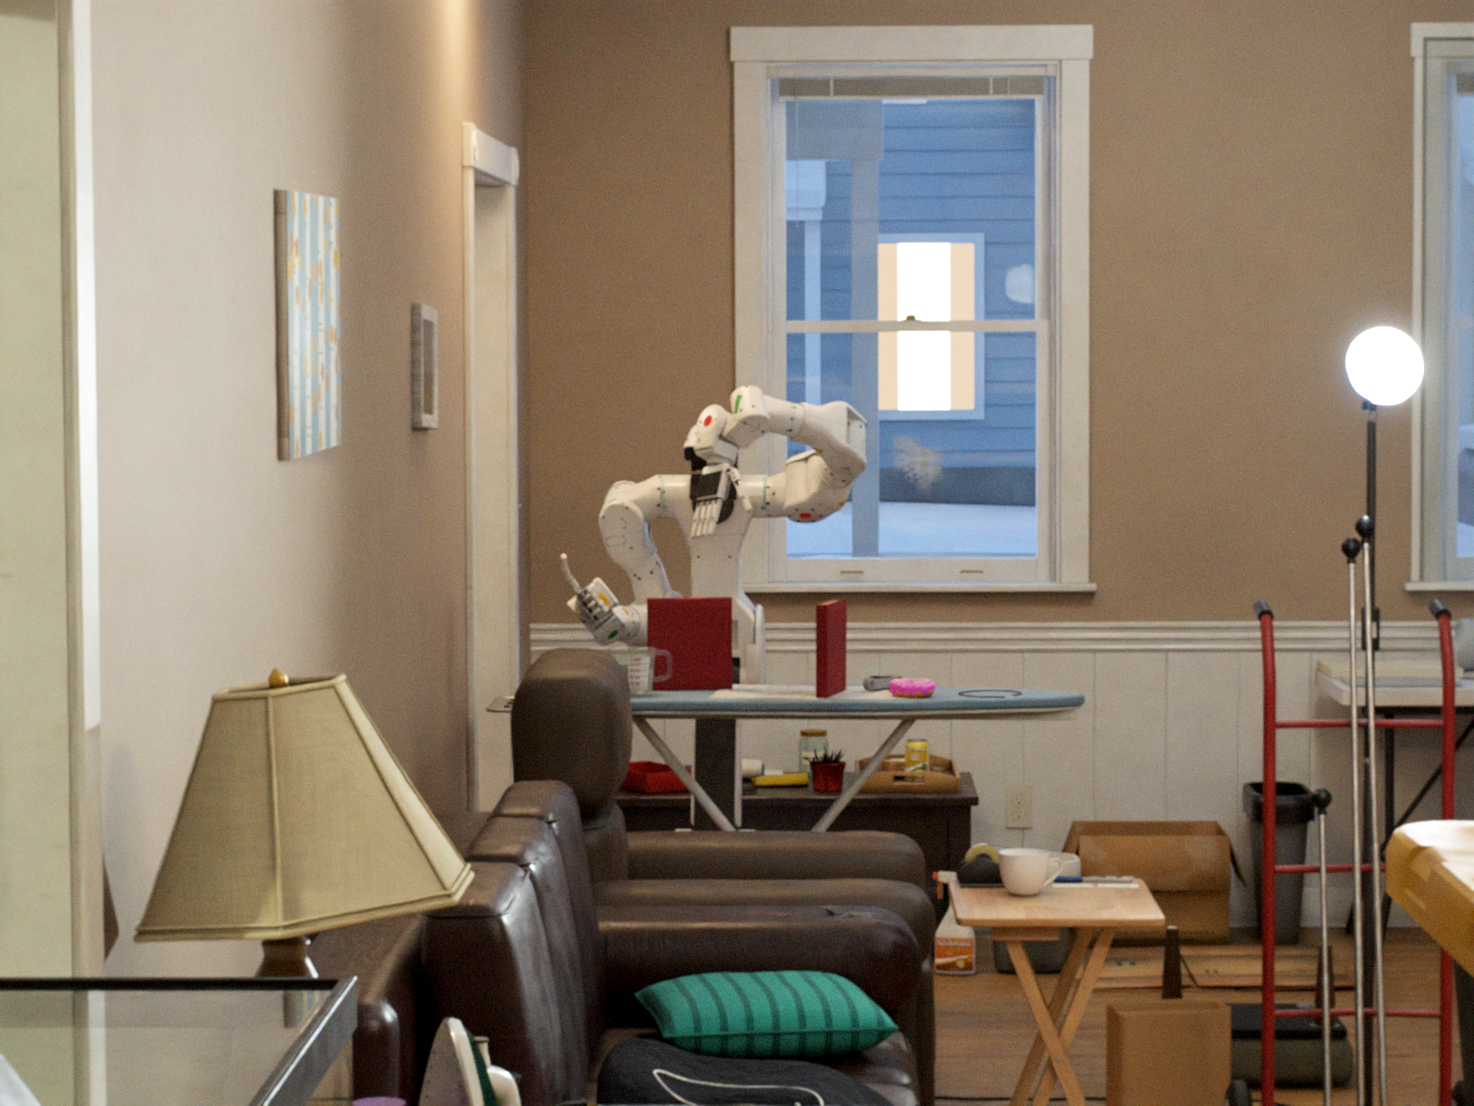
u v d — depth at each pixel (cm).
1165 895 1035.5
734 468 853.3
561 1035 575.5
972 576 1077.5
